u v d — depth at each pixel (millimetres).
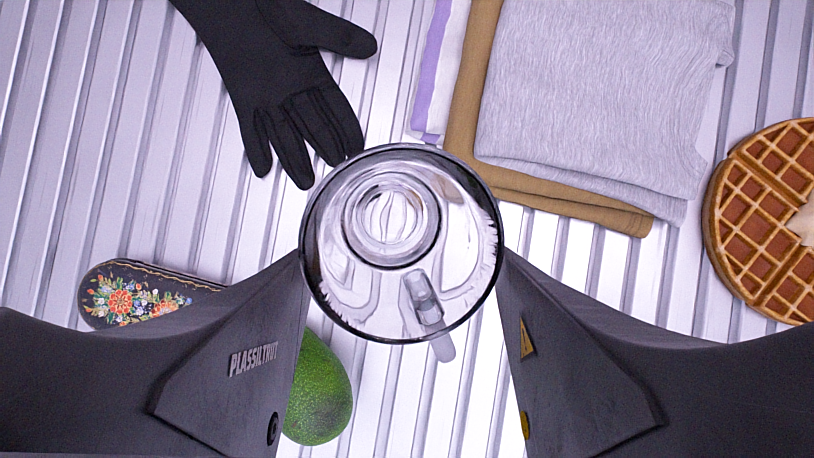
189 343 72
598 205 371
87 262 390
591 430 80
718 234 358
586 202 363
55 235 388
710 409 51
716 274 374
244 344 93
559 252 388
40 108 388
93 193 384
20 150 385
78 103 389
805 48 389
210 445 80
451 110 361
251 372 98
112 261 353
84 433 50
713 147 379
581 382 84
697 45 358
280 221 380
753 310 372
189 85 392
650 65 363
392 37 387
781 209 364
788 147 367
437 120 367
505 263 137
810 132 364
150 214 381
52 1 392
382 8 401
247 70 378
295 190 381
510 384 370
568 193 359
